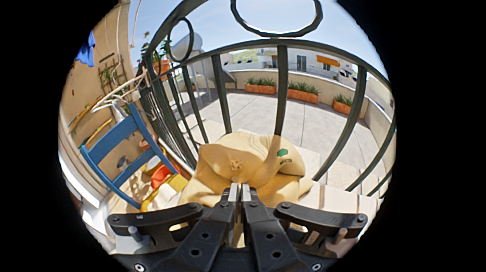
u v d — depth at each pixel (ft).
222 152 0.382
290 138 3.868
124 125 0.906
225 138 0.572
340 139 0.279
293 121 4.778
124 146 3.419
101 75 1.465
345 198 0.217
